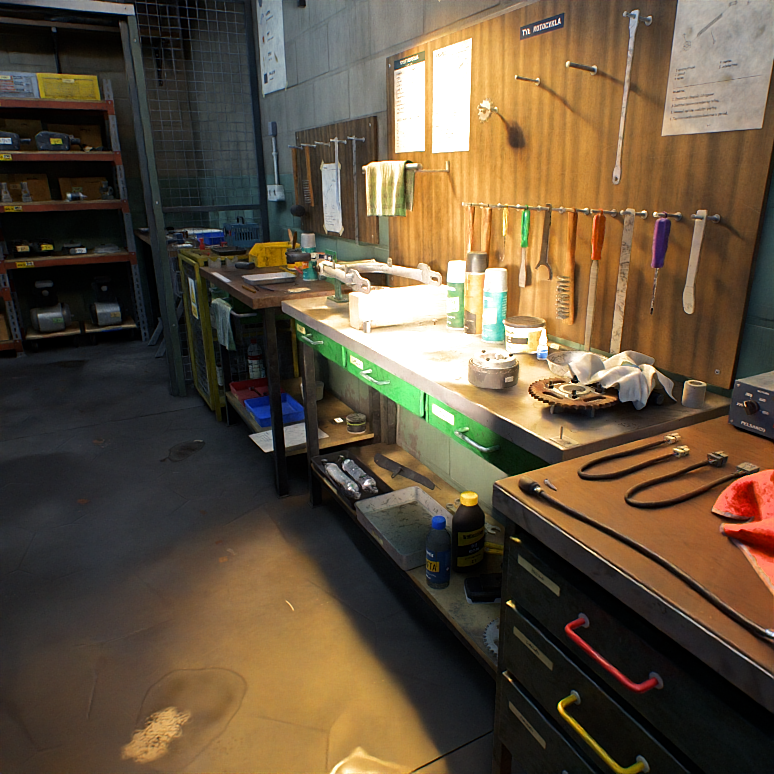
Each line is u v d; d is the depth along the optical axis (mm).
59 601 1968
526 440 1093
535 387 1190
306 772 1390
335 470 2263
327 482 2261
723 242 1170
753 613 615
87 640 1799
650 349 1361
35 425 3388
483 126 1750
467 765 1400
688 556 707
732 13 1085
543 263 1553
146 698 1595
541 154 1562
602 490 857
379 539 1874
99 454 3017
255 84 3510
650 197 1297
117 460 2949
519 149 1632
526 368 1431
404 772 1386
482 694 1590
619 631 717
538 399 1137
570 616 793
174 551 2221
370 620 1860
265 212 3742
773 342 1134
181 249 3503
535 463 1133
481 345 1630
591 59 1374
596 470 915
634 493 847
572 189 1488
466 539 1708
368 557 2167
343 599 1954
